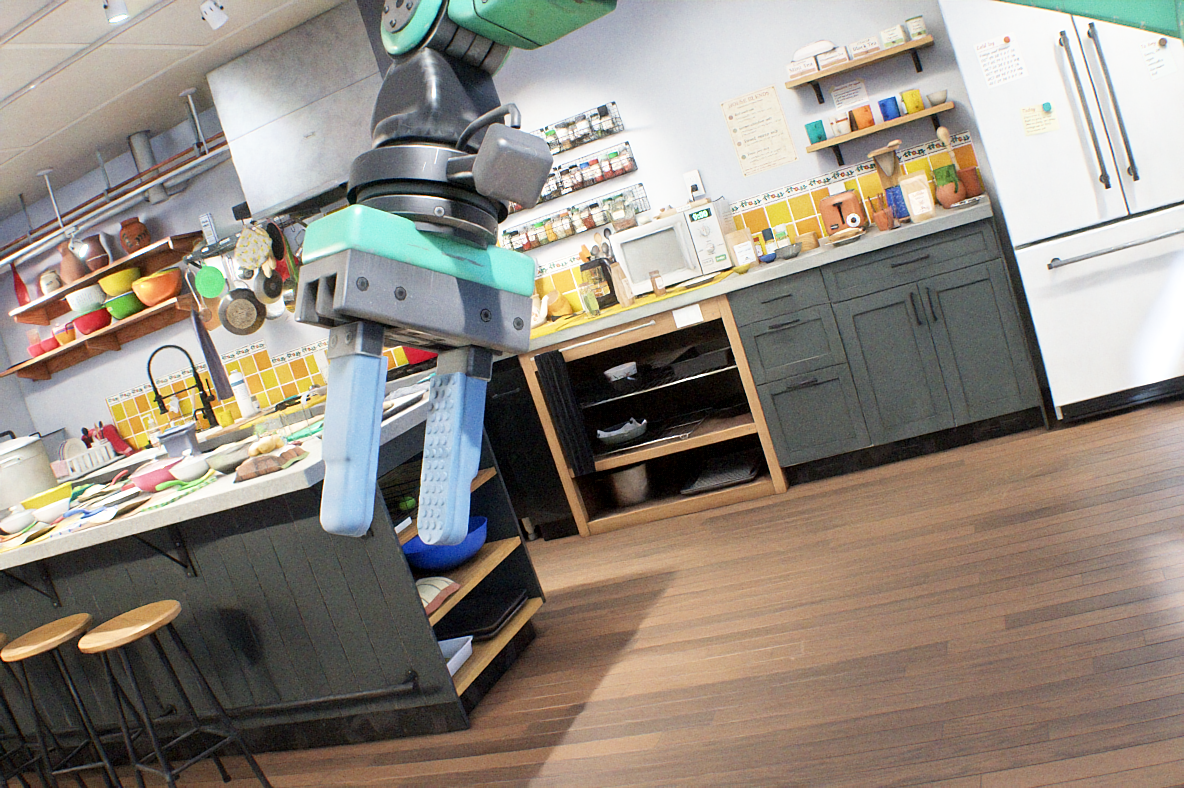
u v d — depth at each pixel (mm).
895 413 4382
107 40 3977
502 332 389
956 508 3715
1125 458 3573
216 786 3423
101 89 4665
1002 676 2497
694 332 5263
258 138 5096
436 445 389
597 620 3860
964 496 3802
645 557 4394
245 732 3601
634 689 3177
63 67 4065
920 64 4609
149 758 3237
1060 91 3769
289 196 5117
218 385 6059
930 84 4623
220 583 3466
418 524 389
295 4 4539
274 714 3536
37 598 3811
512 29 371
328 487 362
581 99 5168
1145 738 2025
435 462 387
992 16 3782
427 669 3270
